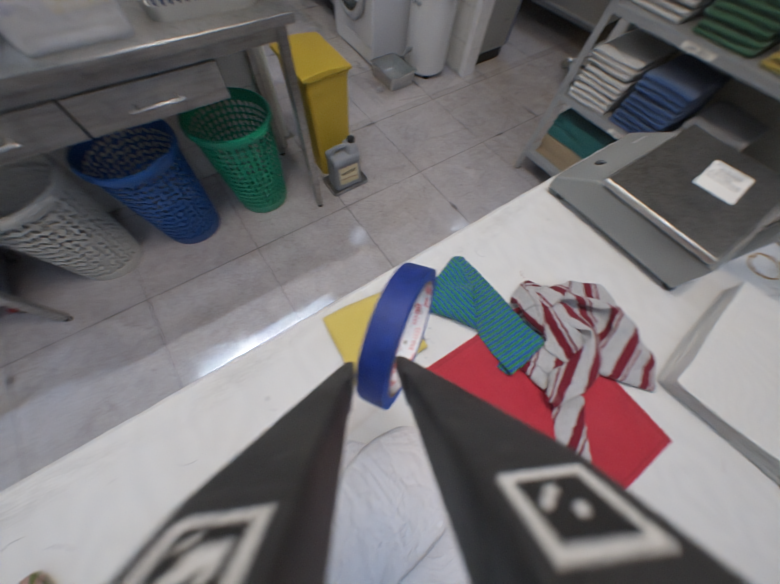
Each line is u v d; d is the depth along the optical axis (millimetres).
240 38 869
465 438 52
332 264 1509
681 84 1148
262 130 1195
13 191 1162
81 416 1150
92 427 1135
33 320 1303
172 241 1518
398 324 132
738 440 425
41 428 1126
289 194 1699
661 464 419
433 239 1613
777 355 458
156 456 390
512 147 1983
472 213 1710
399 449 344
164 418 410
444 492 62
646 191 508
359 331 469
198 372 1243
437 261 548
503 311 505
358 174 1691
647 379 459
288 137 1903
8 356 1233
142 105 860
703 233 473
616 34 1451
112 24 781
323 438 63
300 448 55
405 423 424
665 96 1171
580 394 424
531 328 494
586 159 631
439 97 2187
